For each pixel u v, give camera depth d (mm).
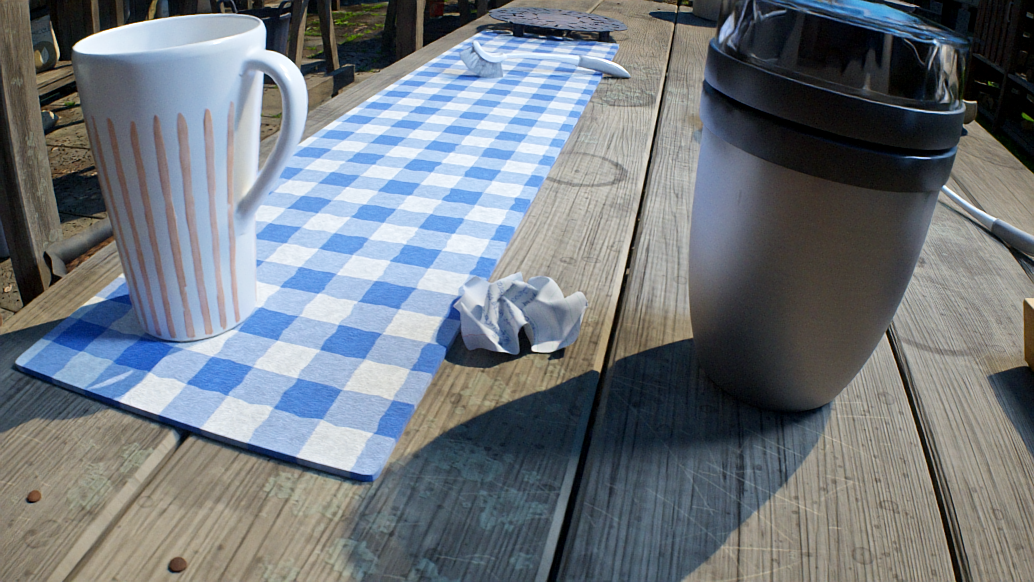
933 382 320
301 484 250
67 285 355
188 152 265
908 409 302
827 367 270
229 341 316
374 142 550
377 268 381
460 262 392
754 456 275
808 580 220
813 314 254
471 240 415
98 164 269
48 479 234
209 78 255
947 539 240
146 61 237
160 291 296
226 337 319
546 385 310
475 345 326
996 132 3993
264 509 238
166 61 240
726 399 306
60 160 2671
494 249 407
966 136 762
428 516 242
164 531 223
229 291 313
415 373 306
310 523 235
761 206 247
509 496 253
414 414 289
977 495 251
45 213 1094
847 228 234
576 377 316
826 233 237
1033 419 294
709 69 258
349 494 248
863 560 226
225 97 265
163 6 4055
